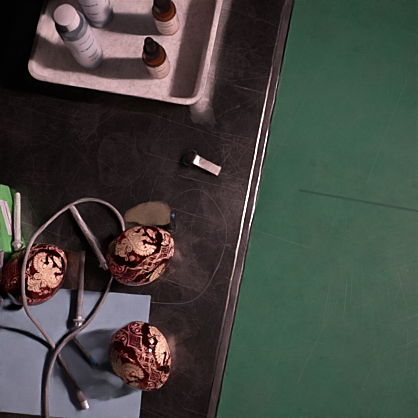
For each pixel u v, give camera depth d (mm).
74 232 916
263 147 916
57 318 897
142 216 913
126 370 812
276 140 916
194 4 955
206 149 922
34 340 895
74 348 889
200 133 927
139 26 955
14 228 882
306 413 853
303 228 893
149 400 871
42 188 929
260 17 949
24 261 833
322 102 920
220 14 954
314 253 886
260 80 934
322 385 858
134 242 833
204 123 929
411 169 896
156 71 908
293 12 945
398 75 919
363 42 930
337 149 908
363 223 889
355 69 925
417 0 935
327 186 900
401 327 863
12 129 947
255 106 928
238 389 864
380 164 900
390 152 902
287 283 882
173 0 958
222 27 951
